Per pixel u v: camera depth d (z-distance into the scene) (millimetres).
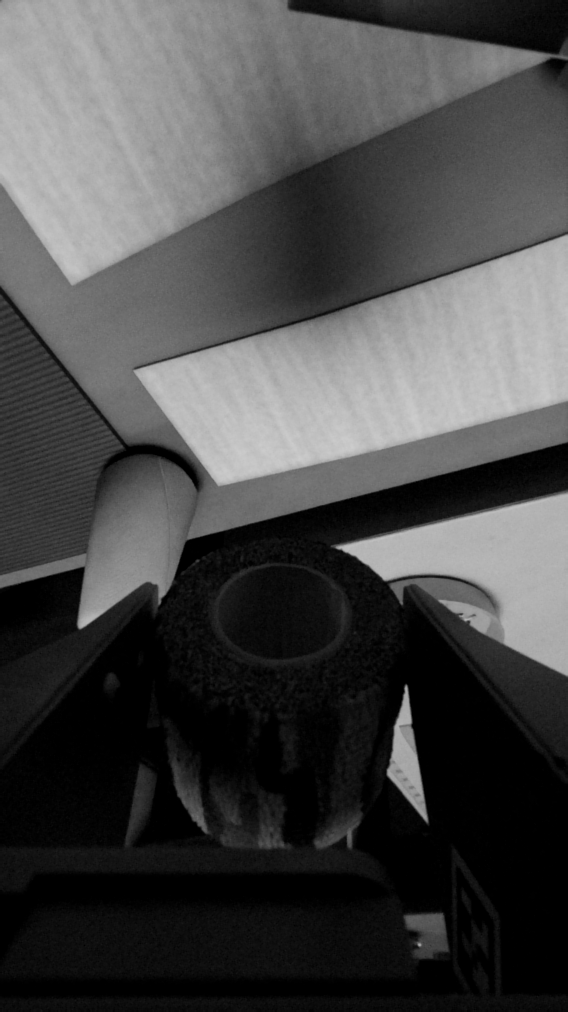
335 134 232
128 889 51
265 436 341
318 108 226
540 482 353
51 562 433
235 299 284
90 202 252
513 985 76
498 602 421
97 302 287
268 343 298
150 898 50
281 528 408
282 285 279
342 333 293
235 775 112
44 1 205
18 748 69
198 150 237
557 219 255
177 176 244
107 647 98
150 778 1988
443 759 103
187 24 208
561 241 259
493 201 250
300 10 193
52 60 217
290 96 223
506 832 78
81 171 243
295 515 411
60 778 81
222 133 232
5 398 323
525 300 279
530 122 230
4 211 257
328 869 51
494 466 373
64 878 51
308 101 224
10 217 259
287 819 119
